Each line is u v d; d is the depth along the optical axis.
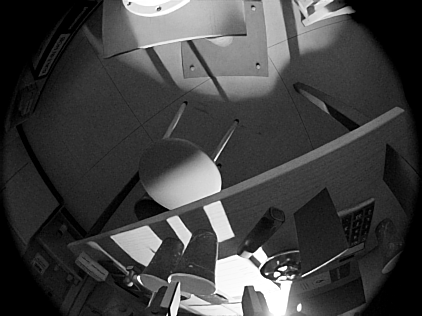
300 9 0.562
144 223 0.384
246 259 0.362
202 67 0.879
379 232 0.259
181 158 0.637
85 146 1.277
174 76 0.936
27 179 1.311
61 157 1.407
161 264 0.309
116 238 0.436
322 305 0.394
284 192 0.278
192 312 0.651
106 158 1.287
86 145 1.270
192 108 1.008
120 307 0.077
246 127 1.006
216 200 0.309
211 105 0.982
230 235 0.343
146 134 1.132
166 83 0.961
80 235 1.831
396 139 0.191
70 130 1.234
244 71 0.854
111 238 0.443
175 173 0.671
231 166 1.134
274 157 1.057
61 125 1.230
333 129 0.902
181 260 0.287
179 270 0.260
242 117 0.984
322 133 0.929
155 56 0.892
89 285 1.777
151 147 0.642
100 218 0.792
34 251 1.296
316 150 0.255
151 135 1.130
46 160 1.496
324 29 0.646
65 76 1.009
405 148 0.190
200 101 0.982
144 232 0.390
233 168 1.138
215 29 0.201
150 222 0.373
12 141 1.187
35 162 1.504
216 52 0.830
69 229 1.845
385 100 0.713
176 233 0.368
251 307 0.093
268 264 0.367
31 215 1.227
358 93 0.762
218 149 0.736
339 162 0.237
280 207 0.293
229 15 0.187
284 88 0.865
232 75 0.875
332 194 0.264
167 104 1.019
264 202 0.294
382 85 0.678
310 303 0.430
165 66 0.914
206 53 0.840
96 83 1.013
